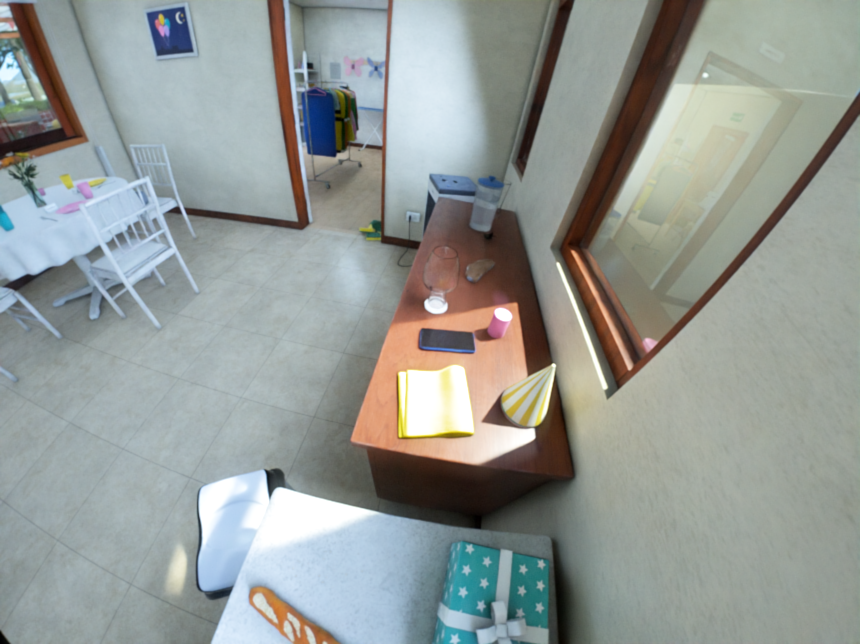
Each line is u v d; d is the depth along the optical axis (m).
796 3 0.951
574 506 0.476
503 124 1.864
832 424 0.145
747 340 0.236
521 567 0.375
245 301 1.854
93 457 0.940
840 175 0.154
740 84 1.353
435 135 1.981
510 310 0.853
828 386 0.154
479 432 0.545
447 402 0.561
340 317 1.878
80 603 0.578
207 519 0.611
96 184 1.434
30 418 0.951
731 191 0.566
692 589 0.215
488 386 0.632
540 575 0.368
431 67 1.666
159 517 0.866
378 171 4.570
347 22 4.245
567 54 0.942
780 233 0.210
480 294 0.892
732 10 1.100
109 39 1.502
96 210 1.230
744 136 0.525
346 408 1.398
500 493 0.705
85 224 1.187
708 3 0.402
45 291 1.569
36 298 1.501
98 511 0.804
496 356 0.704
